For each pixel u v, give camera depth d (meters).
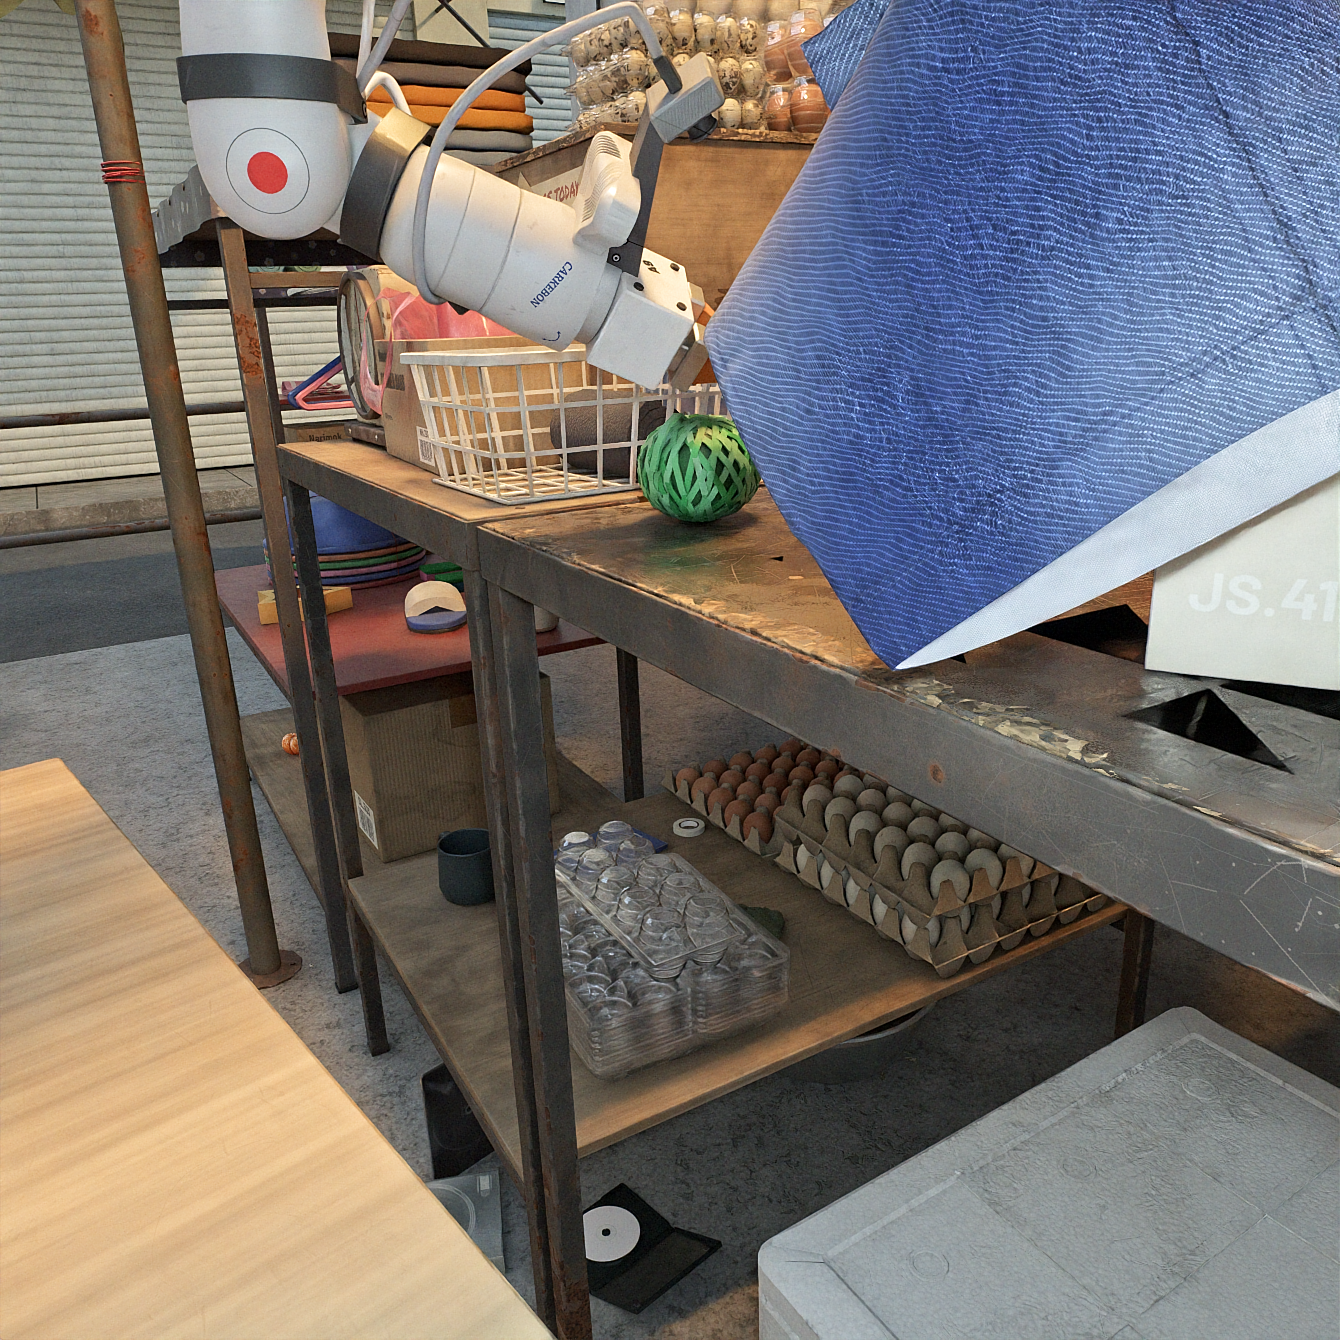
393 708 1.776
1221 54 0.269
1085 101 0.280
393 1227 0.285
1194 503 0.289
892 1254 0.825
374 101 1.473
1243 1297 0.778
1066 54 0.281
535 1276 0.988
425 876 1.492
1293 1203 0.856
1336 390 0.270
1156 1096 0.978
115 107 1.388
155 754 2.788
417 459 1.040
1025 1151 0.920
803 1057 1.112
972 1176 0.894
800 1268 0.814
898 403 0.311
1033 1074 1.496
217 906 2.028
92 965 0.411
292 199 0.510
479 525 0.755
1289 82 0.266
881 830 1.303
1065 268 0.287
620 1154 1.382
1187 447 0.281
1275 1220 0.840
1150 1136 0.929
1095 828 0.310
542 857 0.795
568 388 0.979
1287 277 0.268
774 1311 0.821
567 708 2.999
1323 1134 0.926
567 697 3.088
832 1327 0.767
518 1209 1.303
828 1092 1.477
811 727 0.426
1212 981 1.683
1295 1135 0.926
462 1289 0.265
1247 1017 1.596
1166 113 0.274
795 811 1.431
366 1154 0.310
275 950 1.798
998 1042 1.564
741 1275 1.200
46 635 3.987
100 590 4.681
